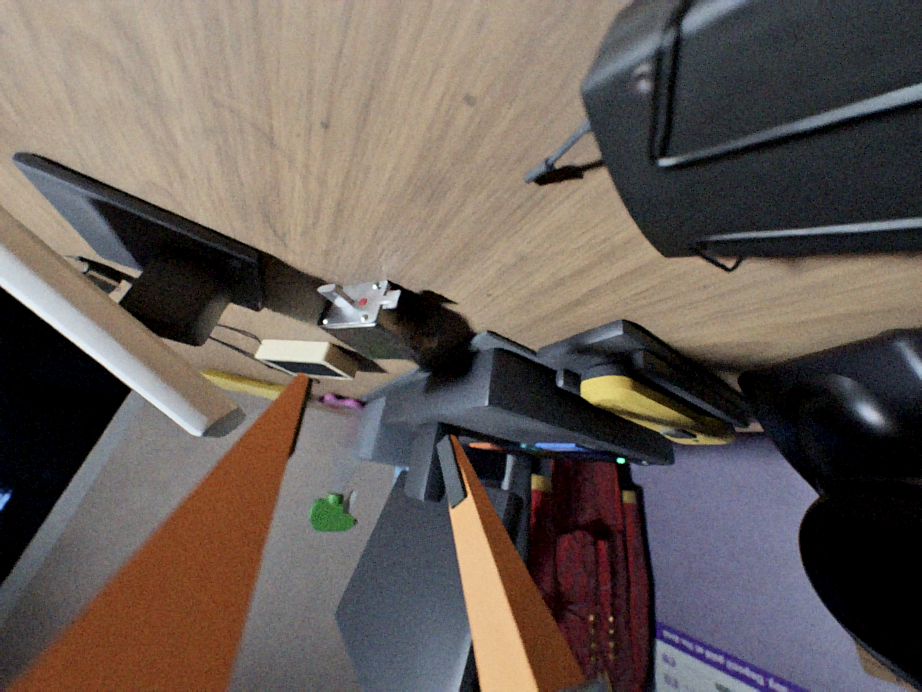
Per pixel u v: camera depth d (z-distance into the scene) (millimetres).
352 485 728
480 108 81
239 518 56
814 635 745
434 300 177
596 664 804
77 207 136
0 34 83
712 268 121
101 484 513
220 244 148
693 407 216
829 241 63
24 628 436
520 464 1023
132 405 560
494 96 78
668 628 979
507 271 142
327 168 106
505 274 145
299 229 138
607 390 177
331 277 171
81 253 192
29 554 455
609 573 908
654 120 52
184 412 125
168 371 125
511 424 232
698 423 213
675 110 52
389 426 374
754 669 804
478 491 118
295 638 594
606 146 65
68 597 464
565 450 300
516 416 205
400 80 78
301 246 149
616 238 114
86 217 142
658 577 1048
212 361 420
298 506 657
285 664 576
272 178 114
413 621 197
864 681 671
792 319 142
